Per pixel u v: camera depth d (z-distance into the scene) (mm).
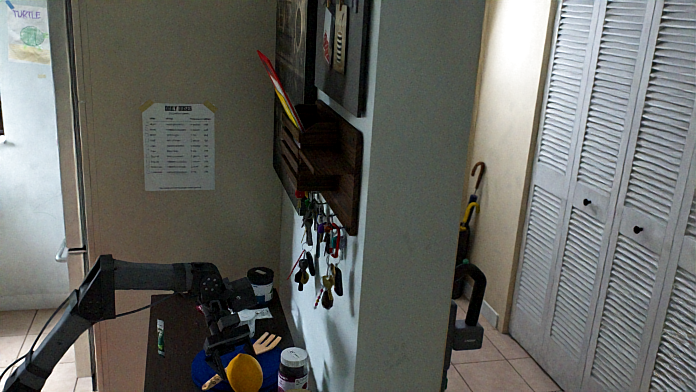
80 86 1917
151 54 1931
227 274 2208
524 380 3244
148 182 2045
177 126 2013
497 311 3726
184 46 1947
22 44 3223
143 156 2018
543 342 3313
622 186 2697
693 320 2338
